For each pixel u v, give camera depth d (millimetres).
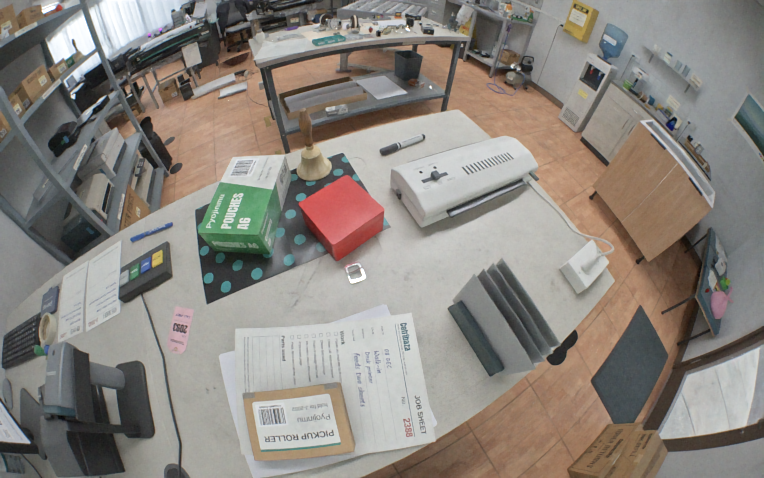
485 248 503
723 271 925
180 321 385
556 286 463
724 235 1155
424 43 1620
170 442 263
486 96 2640
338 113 1856
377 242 499
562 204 1810
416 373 366
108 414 250
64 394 125
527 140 2228
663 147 1024
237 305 415
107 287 392
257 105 2341
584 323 1299
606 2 1403
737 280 808
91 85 1671
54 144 592
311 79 2649
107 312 362
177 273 435
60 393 119
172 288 417
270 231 465
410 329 403
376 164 611
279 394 300
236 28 3069
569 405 1040
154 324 373
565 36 2140
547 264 489
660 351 1136
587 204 1840
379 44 1499
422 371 368
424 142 666
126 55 1838
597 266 452
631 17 1263
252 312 412
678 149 1112
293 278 451
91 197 826
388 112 2284
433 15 3164
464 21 1540
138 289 388
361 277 454
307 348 380
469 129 717
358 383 356
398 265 475
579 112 2270
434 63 3068
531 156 568
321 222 440
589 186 1969
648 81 1505
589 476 664
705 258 1105
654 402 943
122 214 1067
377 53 3167
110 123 2452
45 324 286
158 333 366
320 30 1519
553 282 467
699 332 998
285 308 421
